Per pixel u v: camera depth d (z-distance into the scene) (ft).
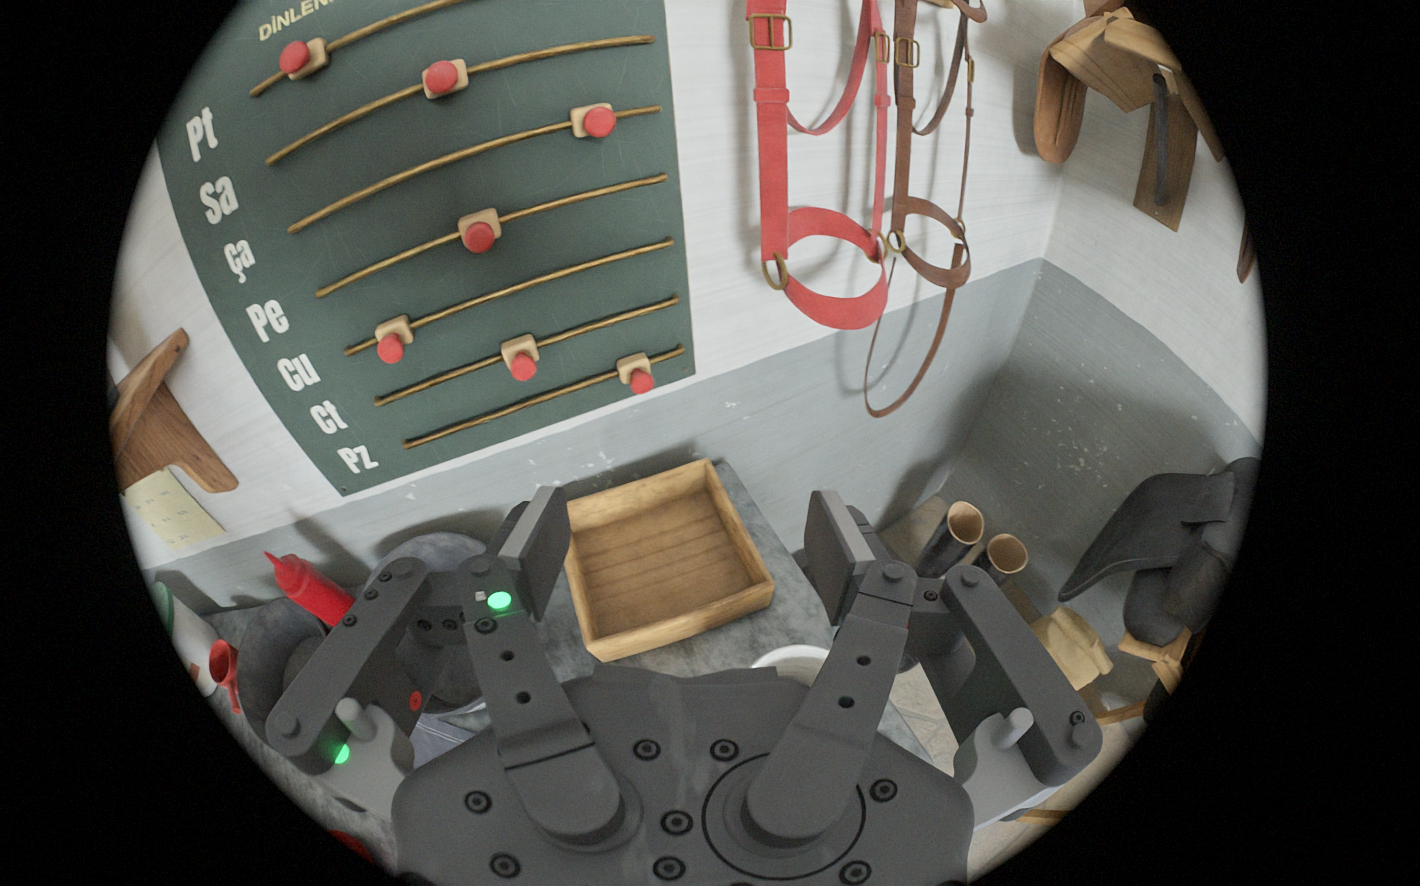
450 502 1.505
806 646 0.948
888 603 0.231
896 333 2.105
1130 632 0.964
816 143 1.276
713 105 1.076
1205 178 0.886
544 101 0.838
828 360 1.968
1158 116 0.767
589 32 0.771
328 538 1.312
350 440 1.083
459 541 1.432
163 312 0.550
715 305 1.509
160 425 0.569
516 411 1.319
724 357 1.672
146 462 0.463
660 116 0.976
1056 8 1.160
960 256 1.576
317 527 1.257
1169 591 0.850
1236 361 0.960
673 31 0.897
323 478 1.170
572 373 1.330
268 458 1.007
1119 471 2.116
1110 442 2.196
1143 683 1.436
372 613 0.193
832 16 0.994
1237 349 0.942
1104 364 2.166
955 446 3.829
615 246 1.148
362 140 0.682
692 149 1.139
